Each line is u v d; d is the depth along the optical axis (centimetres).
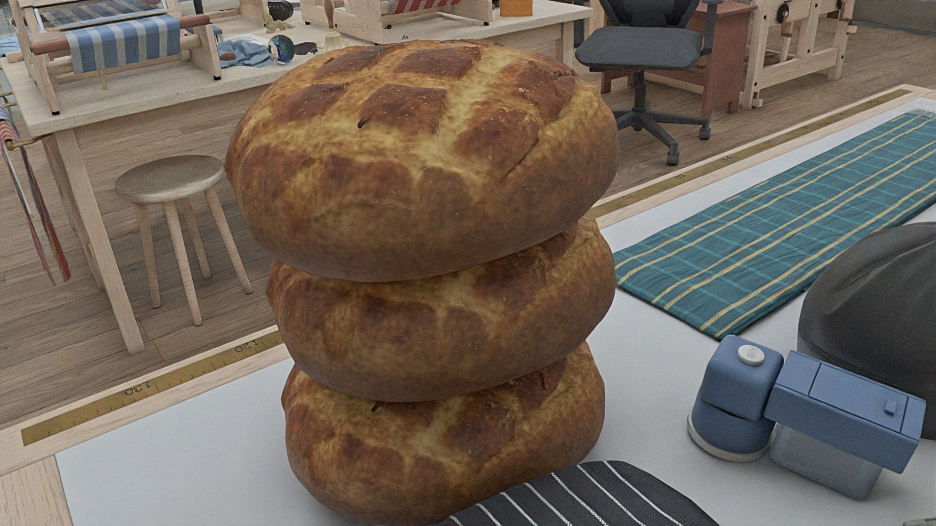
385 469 42.8
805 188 87.6
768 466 49.5
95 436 55.7
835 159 95.5
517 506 39.4
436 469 42.9
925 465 48.6
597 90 41.9
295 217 34.4
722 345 49.9
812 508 46.1
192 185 195.4
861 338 50.2
